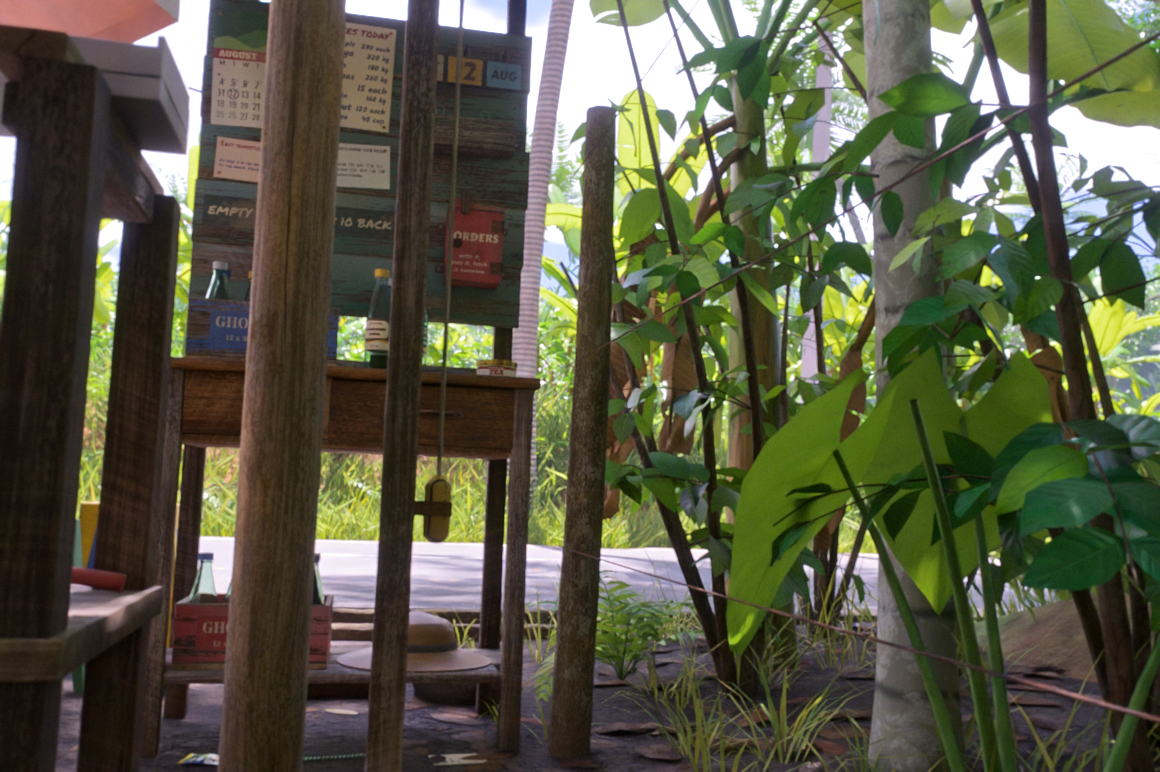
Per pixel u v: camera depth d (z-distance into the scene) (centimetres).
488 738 232.9
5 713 61.8
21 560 62.7
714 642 264.1
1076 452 102.2
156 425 93.2
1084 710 232.0
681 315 265.2
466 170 267.2
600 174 233.1
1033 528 83.7
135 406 92.9
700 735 181.9
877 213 202.7
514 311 266.6
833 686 271.4
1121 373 2266.4
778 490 143.5
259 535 103.2
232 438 217.9
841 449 146.8
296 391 105.2
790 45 2894.6
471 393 227.8
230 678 102.8
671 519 268.0
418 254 108.0
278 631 102.7
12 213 64.2
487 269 257.1
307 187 107.2
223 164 254.3
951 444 146.3
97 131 67.0
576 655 221.0
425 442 224.8
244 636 102.4
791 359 1341.6
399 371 106.6
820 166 332.0
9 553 62.6
